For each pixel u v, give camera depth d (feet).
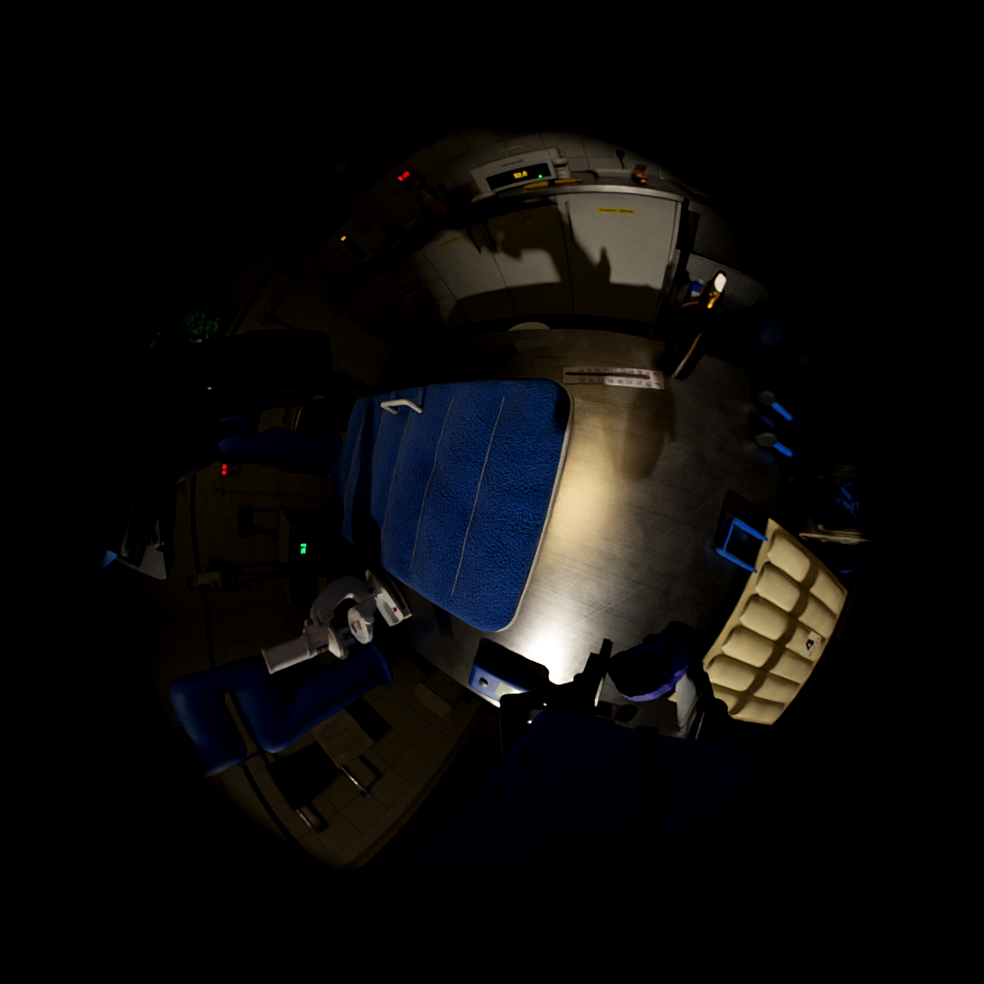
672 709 0.396
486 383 0.674
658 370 0.516
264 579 3.787
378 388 1.271
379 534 0.918
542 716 0.187
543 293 2.468
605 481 0.624
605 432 0.624
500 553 0.615
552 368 0.713
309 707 0.565
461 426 0.704
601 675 0.257
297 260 1.504
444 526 0.713
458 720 3.166
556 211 0.849
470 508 0.691
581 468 0.663
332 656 3.593
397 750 2.096
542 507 0.585
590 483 0.648
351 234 1.414
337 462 1.419
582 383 0.656
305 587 3.588
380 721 2.578
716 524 0.429
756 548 0.332
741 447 0.369
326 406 3.186
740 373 0.324
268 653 0.388
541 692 0.260
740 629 0.298
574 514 0.670
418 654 4.721
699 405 0.448
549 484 0.582
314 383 0.182
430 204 1.227
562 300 2.489
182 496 1.527
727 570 0.393
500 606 0.619
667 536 0.518
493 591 0.621
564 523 0.685
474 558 0.661
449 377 0.956
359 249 1.849
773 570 0.249
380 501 0.912
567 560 0.673
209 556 2.267
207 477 2.067
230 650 1.895
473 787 3.681
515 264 1.981
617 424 0.604
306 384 0.173
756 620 0.259
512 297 2.762
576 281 1.974
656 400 0.531
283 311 2.148
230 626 2.366
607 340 0.601
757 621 0.256
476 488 0.682
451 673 0.877
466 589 0.669
